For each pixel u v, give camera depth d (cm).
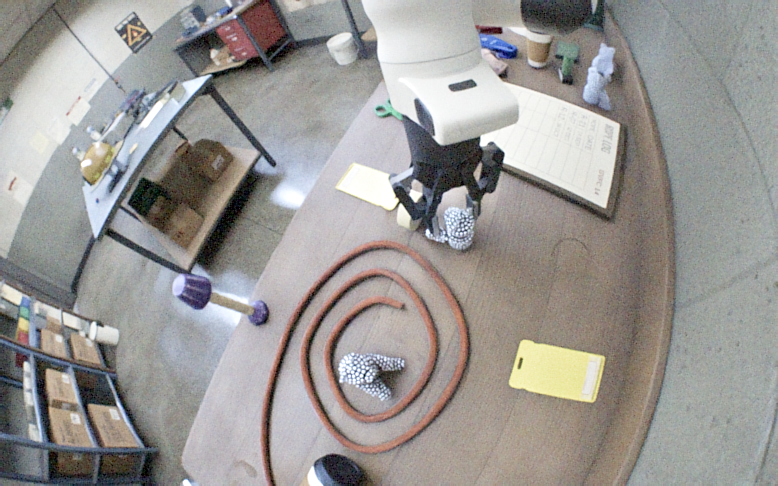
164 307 166.0
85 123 210.0
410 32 16.4
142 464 94.2
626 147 36.2
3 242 125.9
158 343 152.0
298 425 31.3
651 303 22.2
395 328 35.0
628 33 38.6
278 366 36.1
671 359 16.2
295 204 171.6
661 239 23.3
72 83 184.0
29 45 97.9
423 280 37.1
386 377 32.1
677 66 20.8
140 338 159.6
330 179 50.8
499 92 16.6
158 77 305.7
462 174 27.9
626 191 33.0
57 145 191.1
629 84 37.7
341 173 50.7
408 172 28.8
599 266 30.1
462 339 31.0
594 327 26.9
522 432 24.0
